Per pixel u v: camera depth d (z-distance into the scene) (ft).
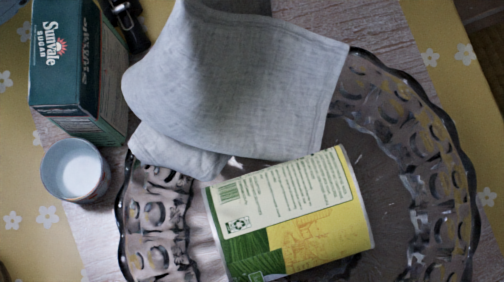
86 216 3.284
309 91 2.738
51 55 2.757
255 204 2.549
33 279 3.274
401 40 3.298
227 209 2.552
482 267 3.190
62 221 3.293
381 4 3.317
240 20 2.501
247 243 2.537
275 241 2.542
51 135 3.325
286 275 2.641
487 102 3.261
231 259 2.542
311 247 2.562
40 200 3.306
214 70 2.460
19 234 3.296
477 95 3.266
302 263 2.593
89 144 3.131
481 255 3.195
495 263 3.189
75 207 3.290
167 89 2.452
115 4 3.307
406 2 3.319
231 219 2.541
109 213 3.281
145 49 3.320
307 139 2.764
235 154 2.716
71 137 3.135
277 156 2.756
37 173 3.318
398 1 3.315
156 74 2.430
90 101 2.865
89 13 2.860
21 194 3.312
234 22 2.464
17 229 3.298
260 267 2.566
